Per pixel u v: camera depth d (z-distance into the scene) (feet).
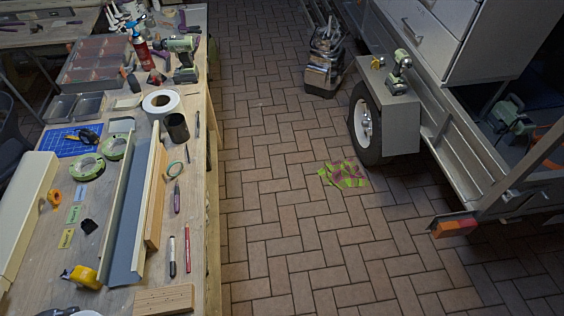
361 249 6.213
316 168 7.523
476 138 4.365
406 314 5.446
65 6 7.247
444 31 4.757
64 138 4.268
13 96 9.461
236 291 5.736
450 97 4.904
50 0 7.089
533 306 5.495
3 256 2.980
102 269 2.902
